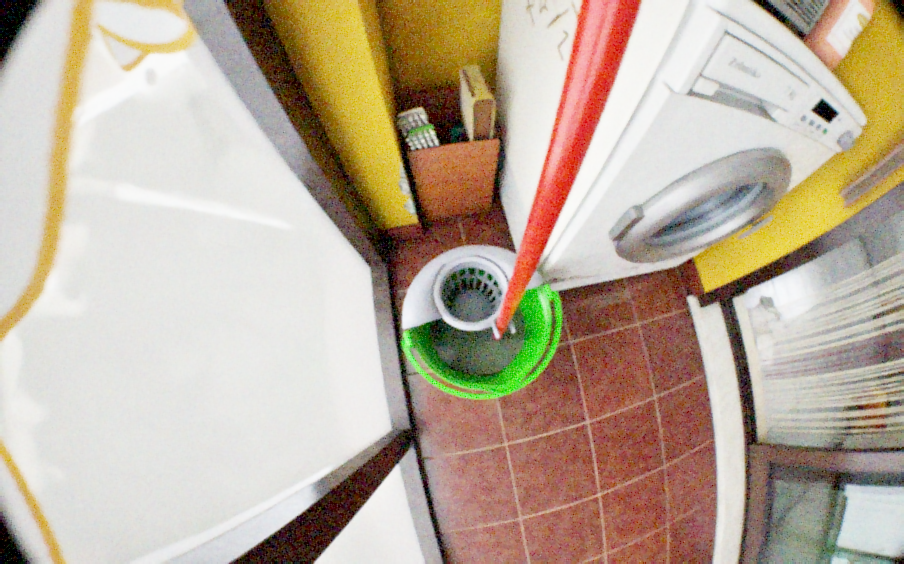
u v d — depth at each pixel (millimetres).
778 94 143
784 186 293
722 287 715
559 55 333
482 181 797
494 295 674
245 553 114
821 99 119
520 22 405
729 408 723
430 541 627
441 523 683
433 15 507
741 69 132
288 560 151
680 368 805
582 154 137
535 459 741
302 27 259
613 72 88
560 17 285
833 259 943
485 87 538
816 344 790
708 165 292
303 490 270
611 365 817
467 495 711
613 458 731
